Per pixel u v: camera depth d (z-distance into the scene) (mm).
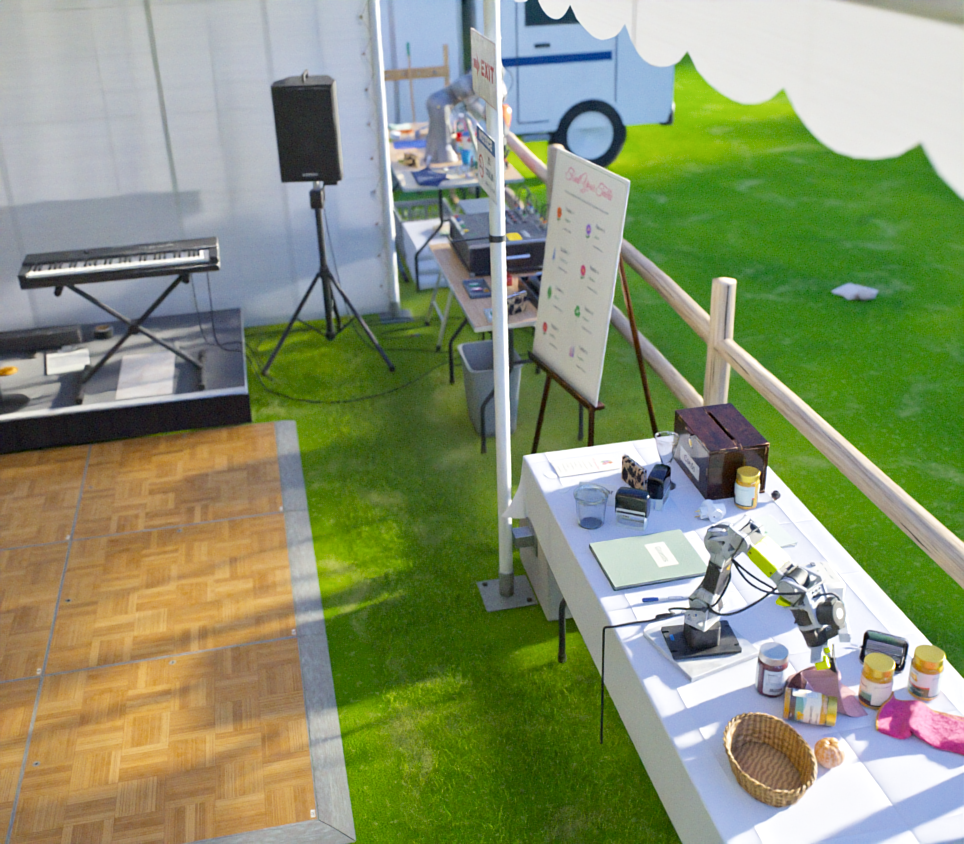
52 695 3936
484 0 3419
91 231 6512
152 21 6104
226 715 3814
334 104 5751
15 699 3923
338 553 4700
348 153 6633
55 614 4369
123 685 3971
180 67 6232
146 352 6191
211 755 3646
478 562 4607
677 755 2582
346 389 6147
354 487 5188
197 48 6208
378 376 6287
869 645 2845
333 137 5820
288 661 4060
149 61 6188
